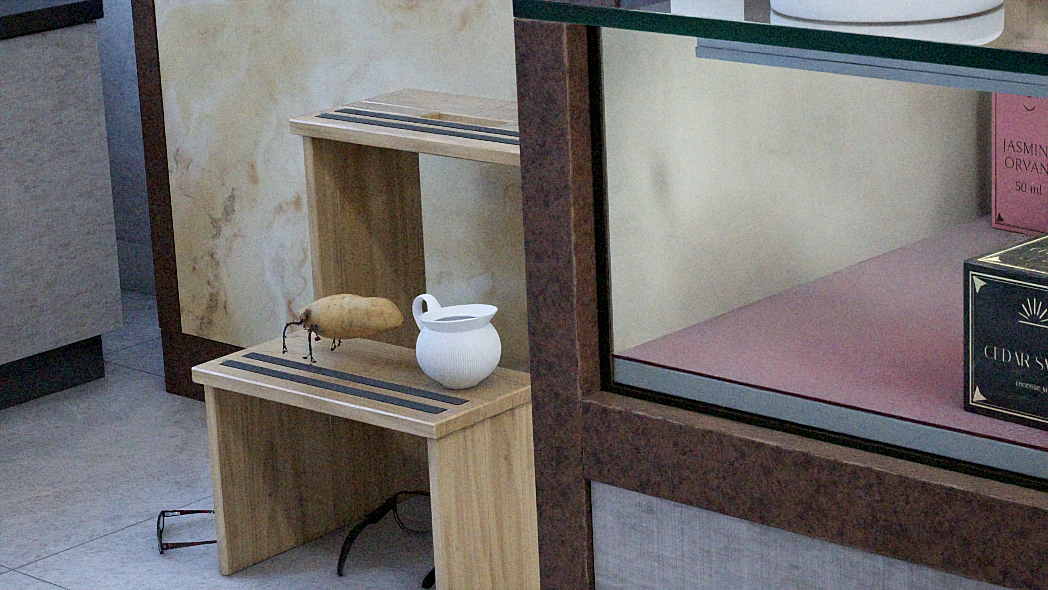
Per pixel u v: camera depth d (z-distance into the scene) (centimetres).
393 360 299.7
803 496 147.9
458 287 330.7
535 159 155.9
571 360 157.7
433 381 291.5
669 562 156.8
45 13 358.0
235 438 304.7
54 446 355.2
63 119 364.6
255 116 349.2
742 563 152.8
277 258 352.8
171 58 358.1
